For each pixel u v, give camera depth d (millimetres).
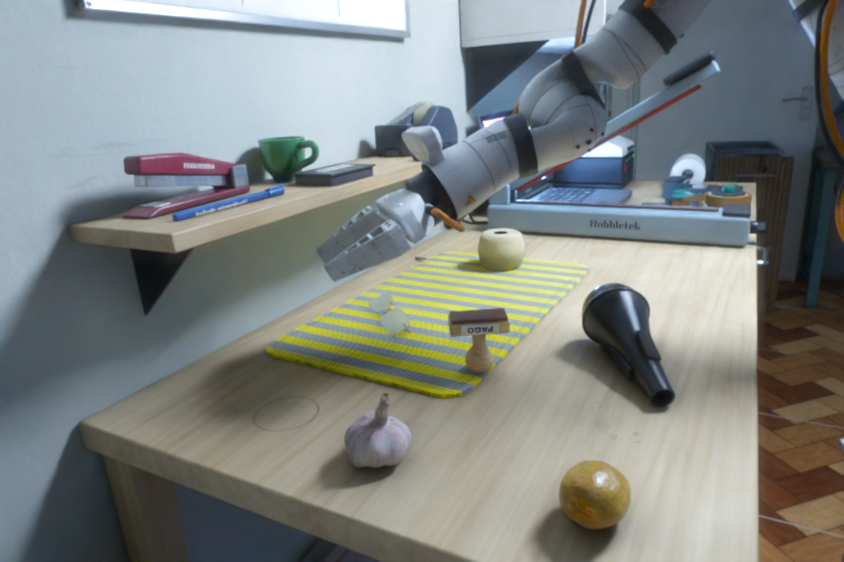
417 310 840
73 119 578
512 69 1291
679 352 676
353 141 992
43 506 587
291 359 712
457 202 633
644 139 3469
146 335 673
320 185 723
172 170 608
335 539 460
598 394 597
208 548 789
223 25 728
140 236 529
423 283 955
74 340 599
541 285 912
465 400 601
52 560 601
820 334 2699
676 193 1381
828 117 624
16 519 566
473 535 420
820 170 3076
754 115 3197
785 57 3061
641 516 428
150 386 672
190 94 695
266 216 608
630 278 933
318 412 595
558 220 1194
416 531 427
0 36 515
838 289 3222
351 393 629
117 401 649
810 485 1734
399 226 600
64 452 601
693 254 1036
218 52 725
